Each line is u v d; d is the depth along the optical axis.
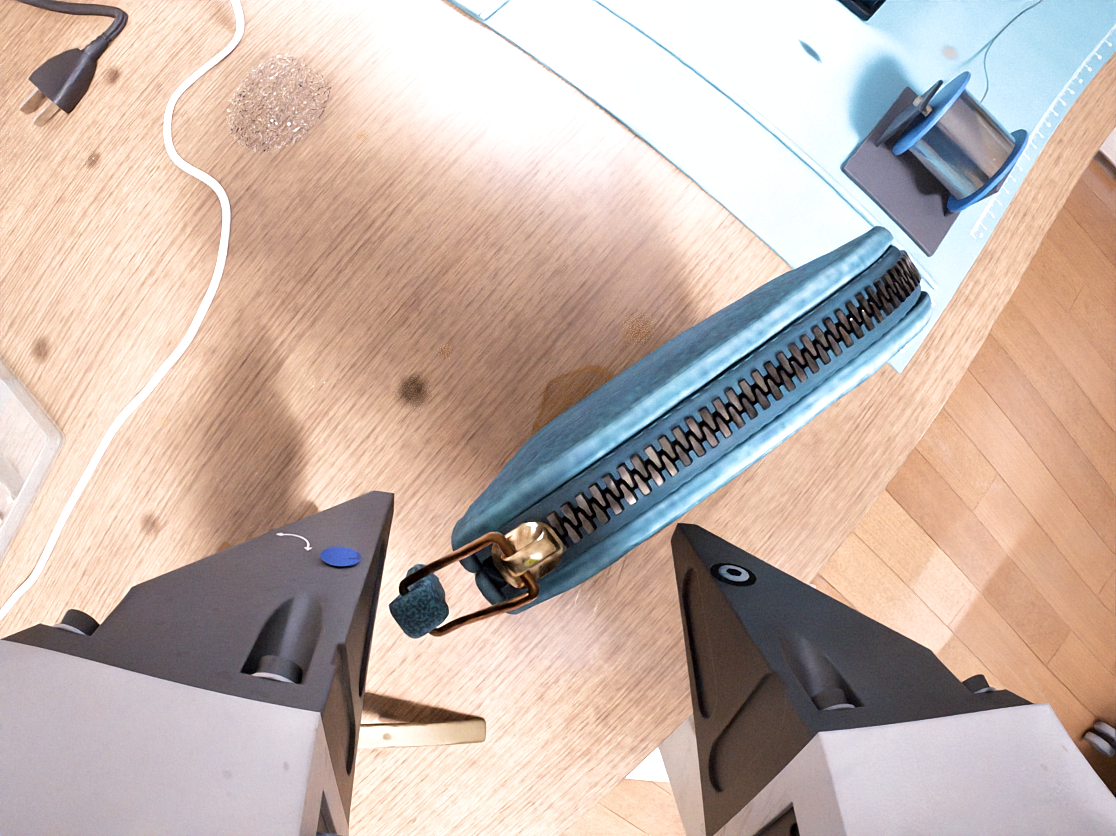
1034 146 0.281
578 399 0.283
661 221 0.283
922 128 0.228
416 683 0.282
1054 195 0.284
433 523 0.282
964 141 0.224
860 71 0.281
